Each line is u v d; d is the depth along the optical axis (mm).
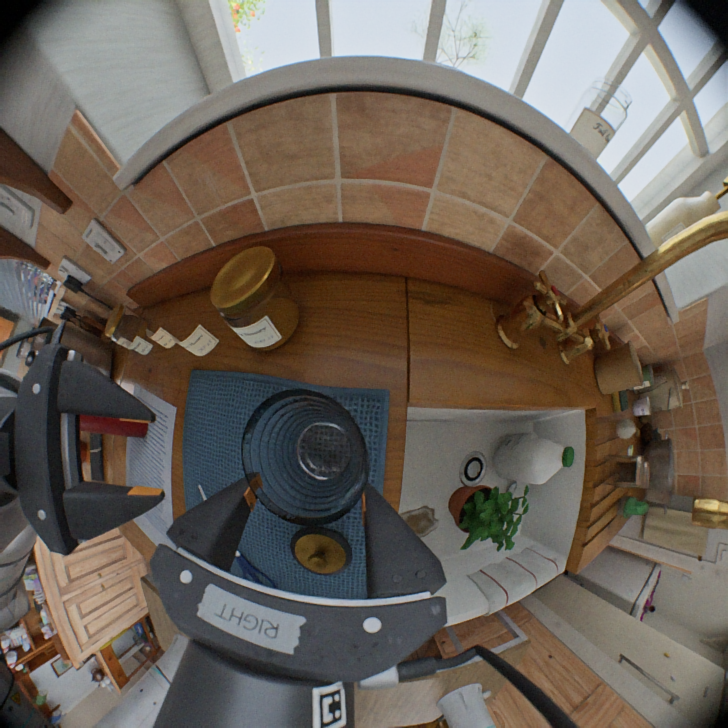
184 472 180
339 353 226
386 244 201
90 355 135
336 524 174
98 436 164
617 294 68
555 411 299
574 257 119
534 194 83
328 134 79
